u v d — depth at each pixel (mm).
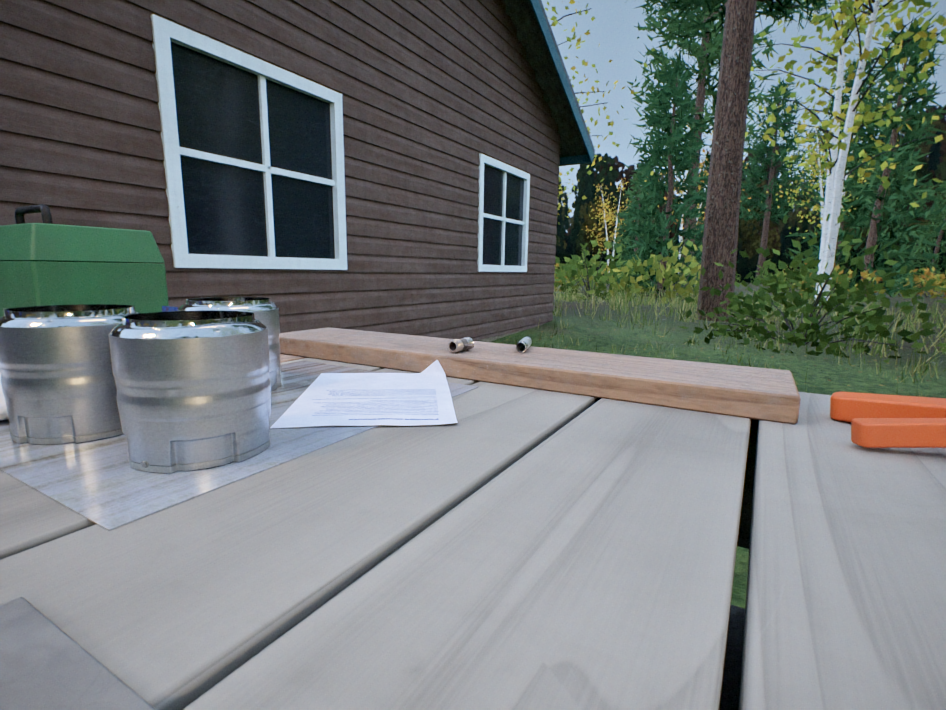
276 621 179
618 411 452
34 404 338
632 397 482
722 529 246
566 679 154
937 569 215
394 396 488
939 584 204
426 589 196
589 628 176
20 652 156
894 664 162
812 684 153
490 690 149
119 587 195
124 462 316
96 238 790
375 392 503
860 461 338
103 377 353
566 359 574
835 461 338
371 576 204
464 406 462
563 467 321
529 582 202
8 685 144
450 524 247
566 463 328
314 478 299
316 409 439
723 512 263
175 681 151
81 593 191
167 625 175
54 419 343
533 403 476
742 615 522
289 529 240
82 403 347
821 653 166
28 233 728
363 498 273
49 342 332
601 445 363
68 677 147
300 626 175
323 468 314
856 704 146
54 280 743
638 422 420
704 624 179
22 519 246
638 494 283
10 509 256
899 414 396
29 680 146
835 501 278
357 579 214
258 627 174
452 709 143
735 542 236
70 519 246
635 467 322
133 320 294
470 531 240
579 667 159
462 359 574
